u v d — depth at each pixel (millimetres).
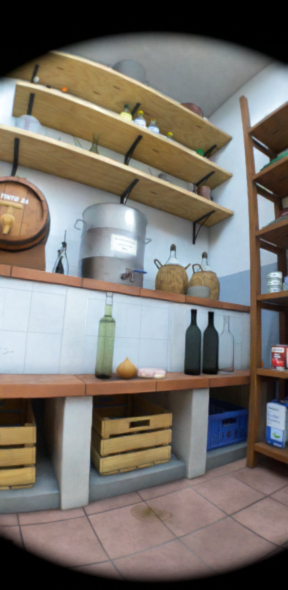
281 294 999
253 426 1033
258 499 777
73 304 931
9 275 817
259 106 1519
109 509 712
